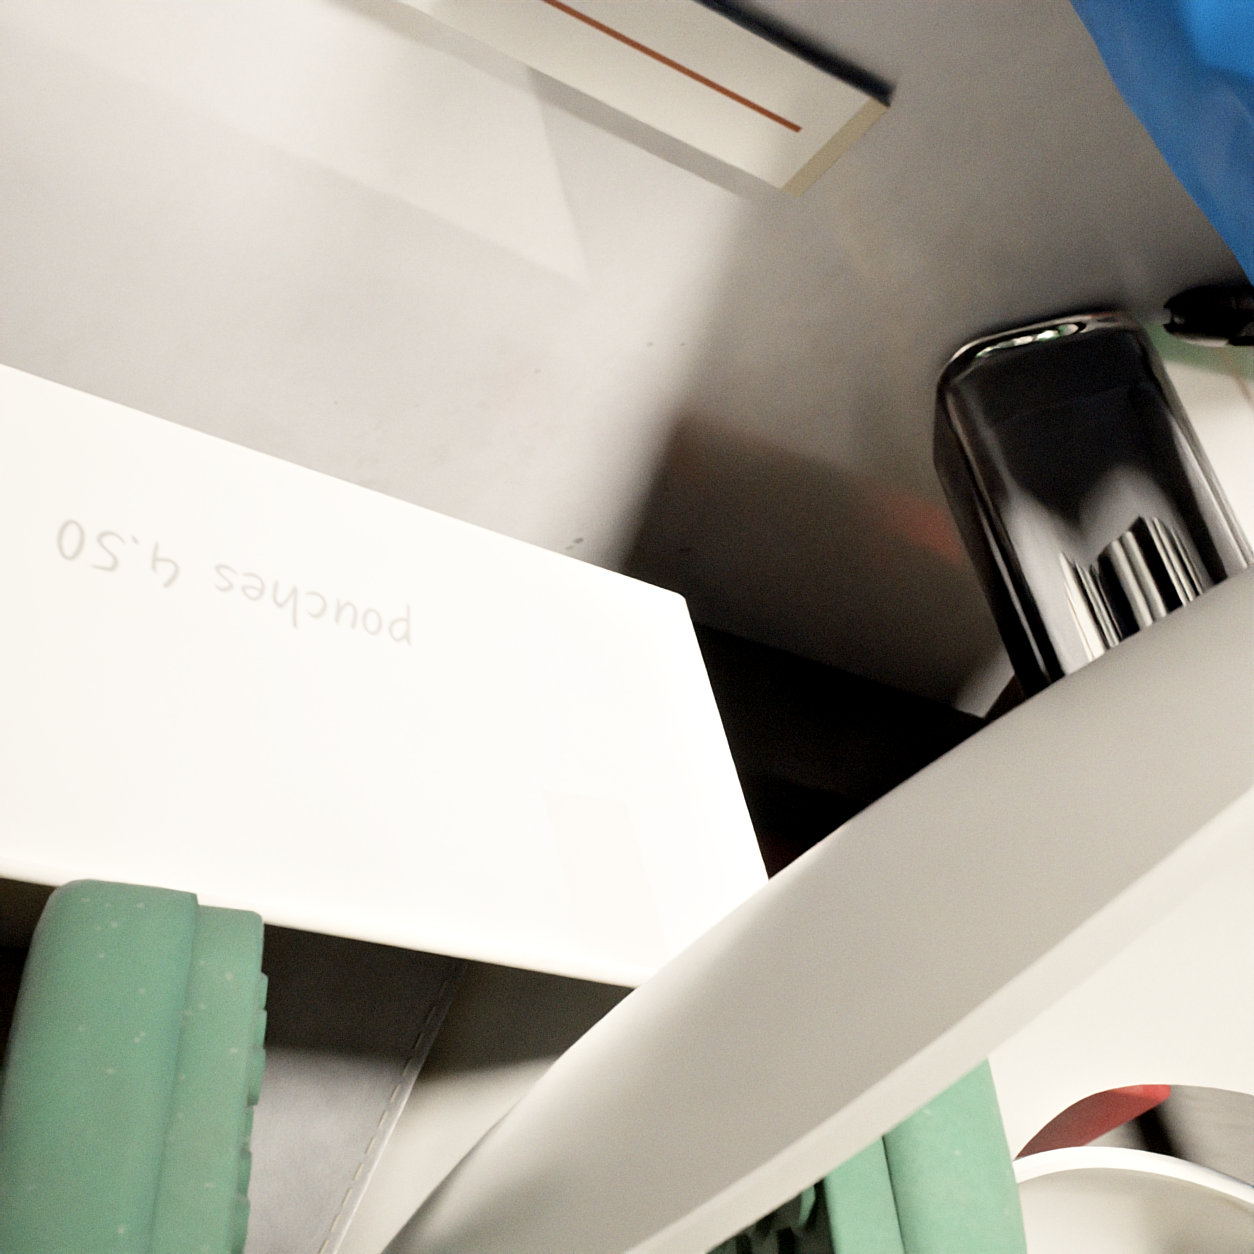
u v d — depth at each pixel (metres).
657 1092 0.083
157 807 0.294
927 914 0.077
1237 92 0.264
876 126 0.383
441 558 0.369
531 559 0.386
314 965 0.391
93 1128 0.095
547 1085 0.097
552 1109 0.092
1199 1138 1.016
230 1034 0.101
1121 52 0.290
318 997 0.395
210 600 0.324
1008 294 0.428
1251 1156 1.039
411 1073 0.415
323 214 0.370
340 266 0.380
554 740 0.361
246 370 0.396
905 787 0.092
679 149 0.376
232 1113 0.097
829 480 0.464
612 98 0.360
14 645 0.294
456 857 0.328
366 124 0.356
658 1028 0.089
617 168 0.377
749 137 0.374
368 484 0.430
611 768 0.367
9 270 0.364
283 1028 0.394
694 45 0.354
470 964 0.429
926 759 0.528
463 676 0.354
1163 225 0.422
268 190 0.363
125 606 0.312
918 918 0.077
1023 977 0.070
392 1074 0.411
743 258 0.402
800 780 0.486
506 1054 0.414
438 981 0.409
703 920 0.360
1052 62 0.380
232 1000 0.102
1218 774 0.070
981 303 0.428
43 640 0.298
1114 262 0.427
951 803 0.084
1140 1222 0.178
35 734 0.287
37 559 0.306
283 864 0.304
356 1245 0.434
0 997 0.446
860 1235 0.100
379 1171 0.434
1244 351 0.461
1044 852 0.074
